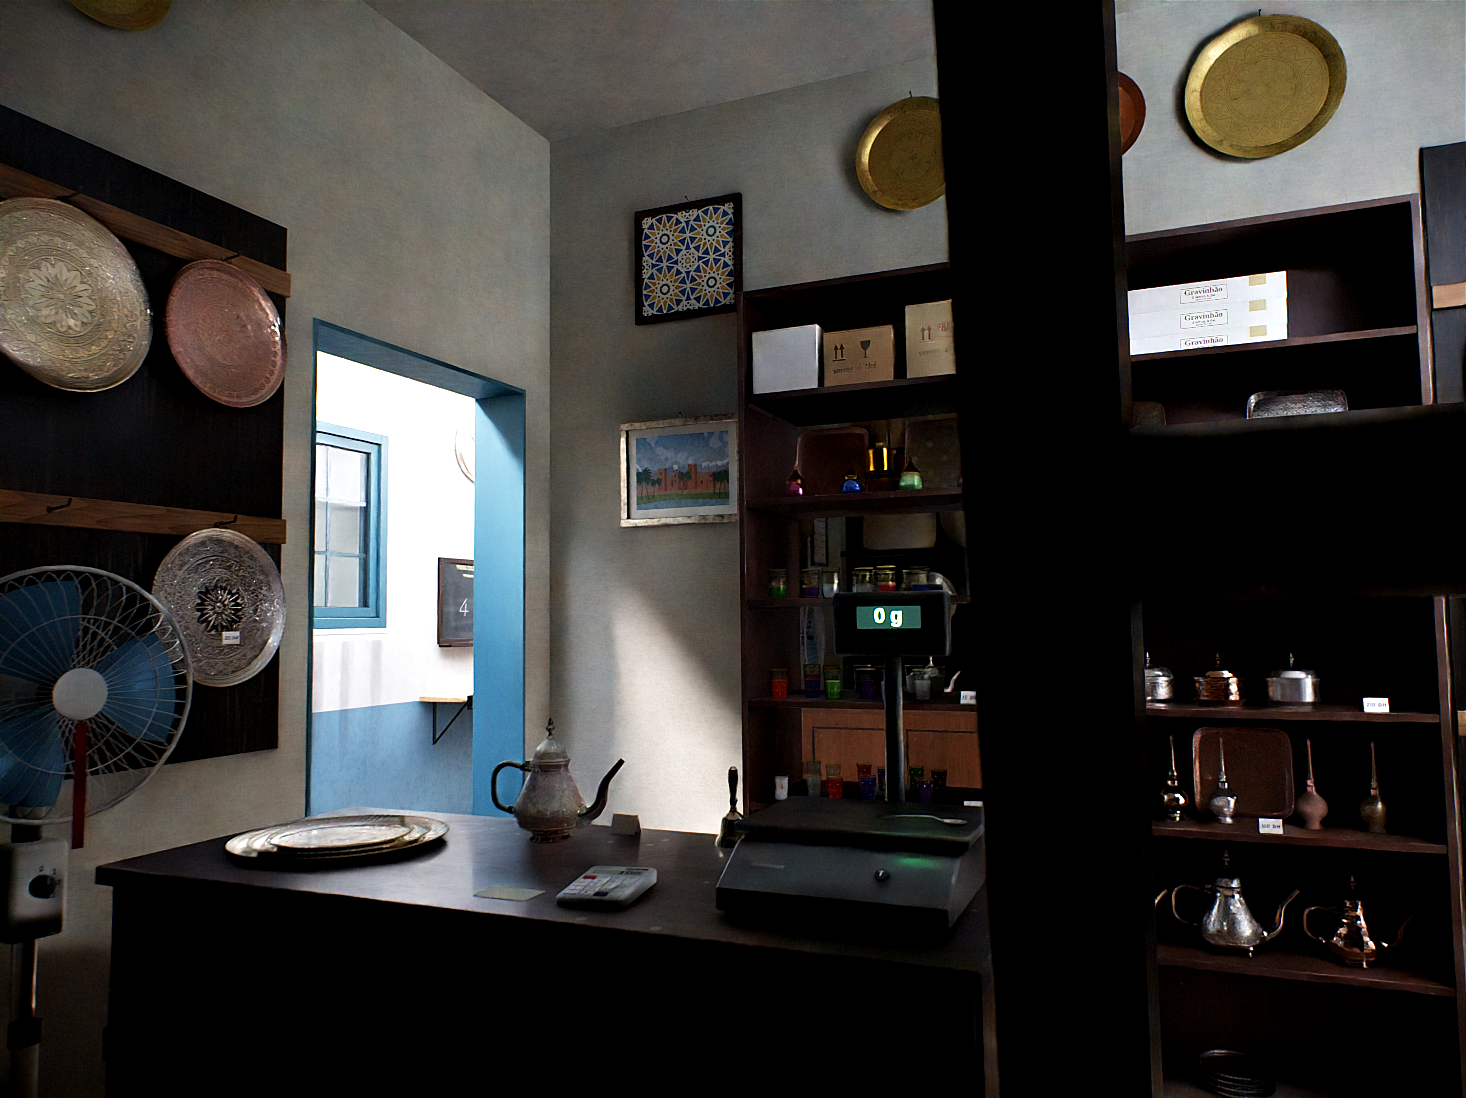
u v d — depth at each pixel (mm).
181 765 2281
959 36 141
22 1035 1718
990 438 147
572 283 3684
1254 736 2739
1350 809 2648
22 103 2015
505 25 3022
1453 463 138
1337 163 2757
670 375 3508
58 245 2035
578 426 3639
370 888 1479
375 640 5071
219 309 2374
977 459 148
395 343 2965
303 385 2644
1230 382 2816
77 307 2059
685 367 3487
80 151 2108
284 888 1487
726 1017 1231
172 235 2278
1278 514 145
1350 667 2666
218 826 2362
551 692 3619
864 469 3188
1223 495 148
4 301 1929
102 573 1783
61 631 1722
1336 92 2750
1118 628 143
